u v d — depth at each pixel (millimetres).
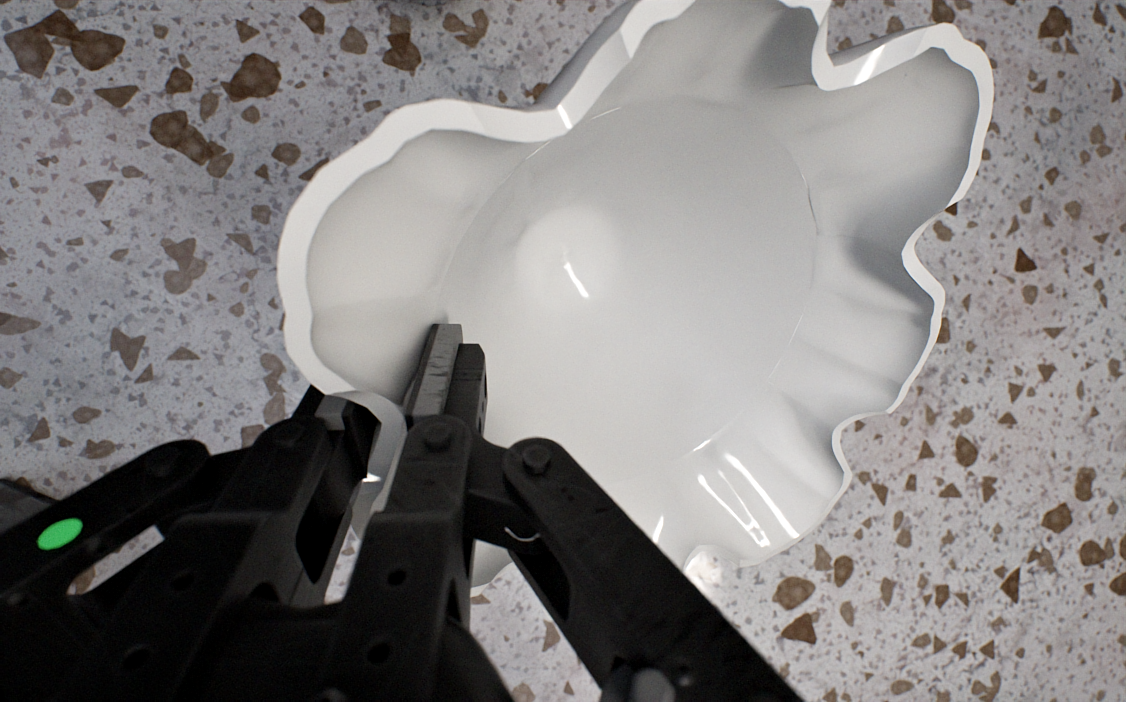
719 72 112
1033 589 468
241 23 342
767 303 184
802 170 144
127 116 331
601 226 204
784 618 421
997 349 458
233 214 343
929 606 447
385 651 58
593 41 83
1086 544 478
